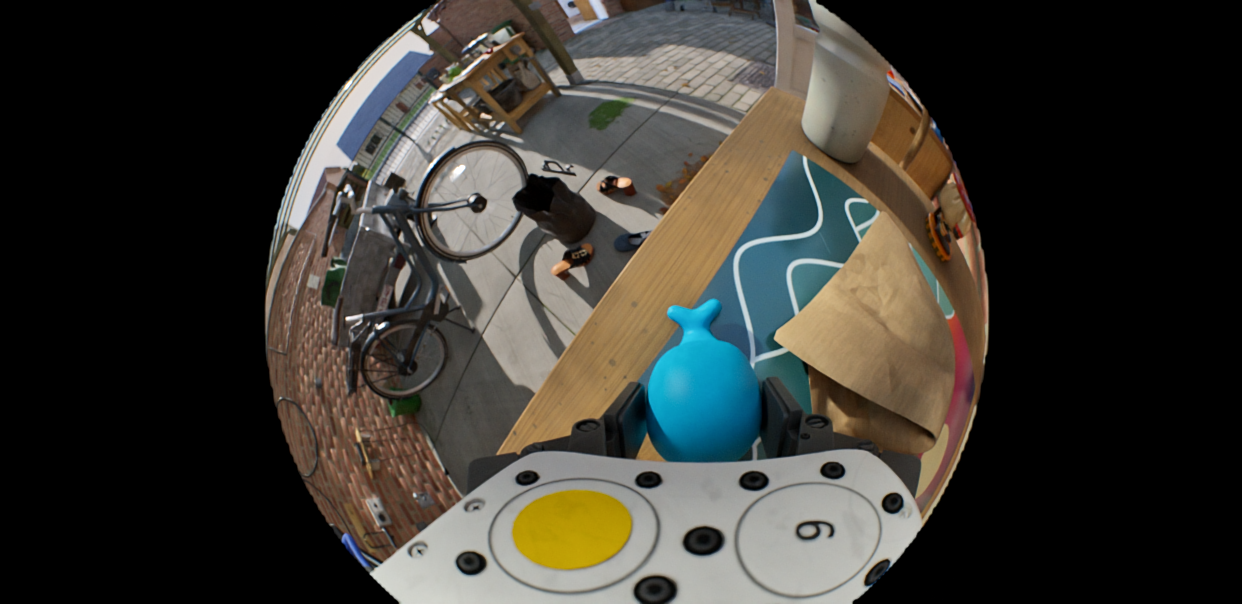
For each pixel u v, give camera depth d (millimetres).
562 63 1408
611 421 90
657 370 120
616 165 1310
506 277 1414
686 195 183
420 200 797
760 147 169
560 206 996
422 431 1543
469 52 2116
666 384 106
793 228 152
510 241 1458
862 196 133
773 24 1130
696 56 1347
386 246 1227
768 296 153
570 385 186
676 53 1422
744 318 156
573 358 189
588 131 1450
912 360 61
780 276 152
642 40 1634
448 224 1810
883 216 120
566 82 1761
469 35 1941
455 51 2377
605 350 182
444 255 1087
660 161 1226
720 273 165
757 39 1204
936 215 78
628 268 188
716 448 87
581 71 1741
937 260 90
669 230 183
